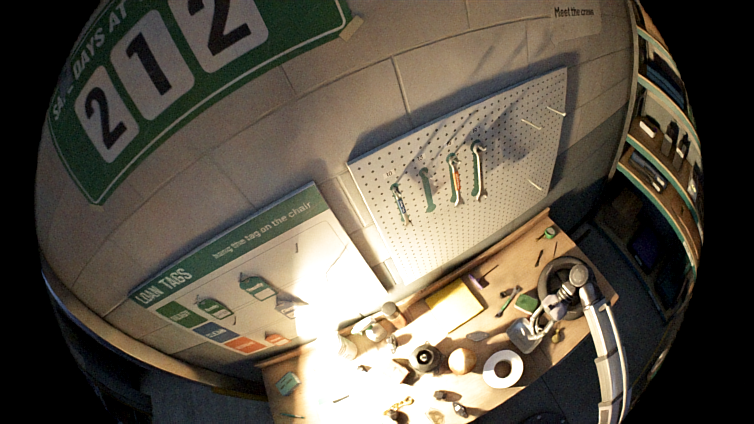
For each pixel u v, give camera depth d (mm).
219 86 364
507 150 719
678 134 677
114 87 259
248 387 1192
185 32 278
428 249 888
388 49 434
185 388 1763
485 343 888
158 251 501
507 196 882
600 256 1521
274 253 632
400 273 924
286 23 342
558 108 692
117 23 184
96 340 1302
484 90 567
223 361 976
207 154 428
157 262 517
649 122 976
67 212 299
